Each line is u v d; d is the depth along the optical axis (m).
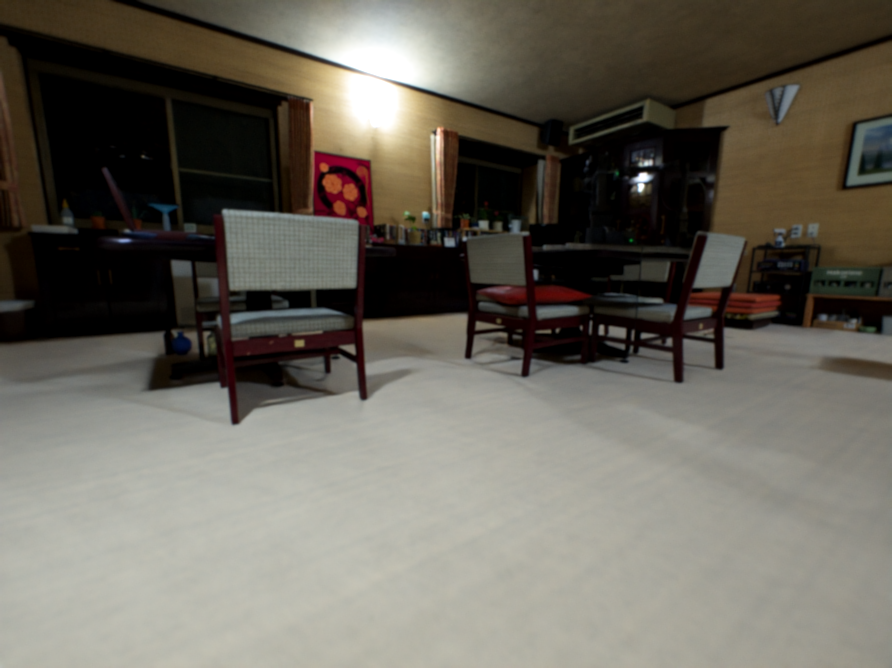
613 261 2.077
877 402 1.495
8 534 0.718
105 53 2.756
